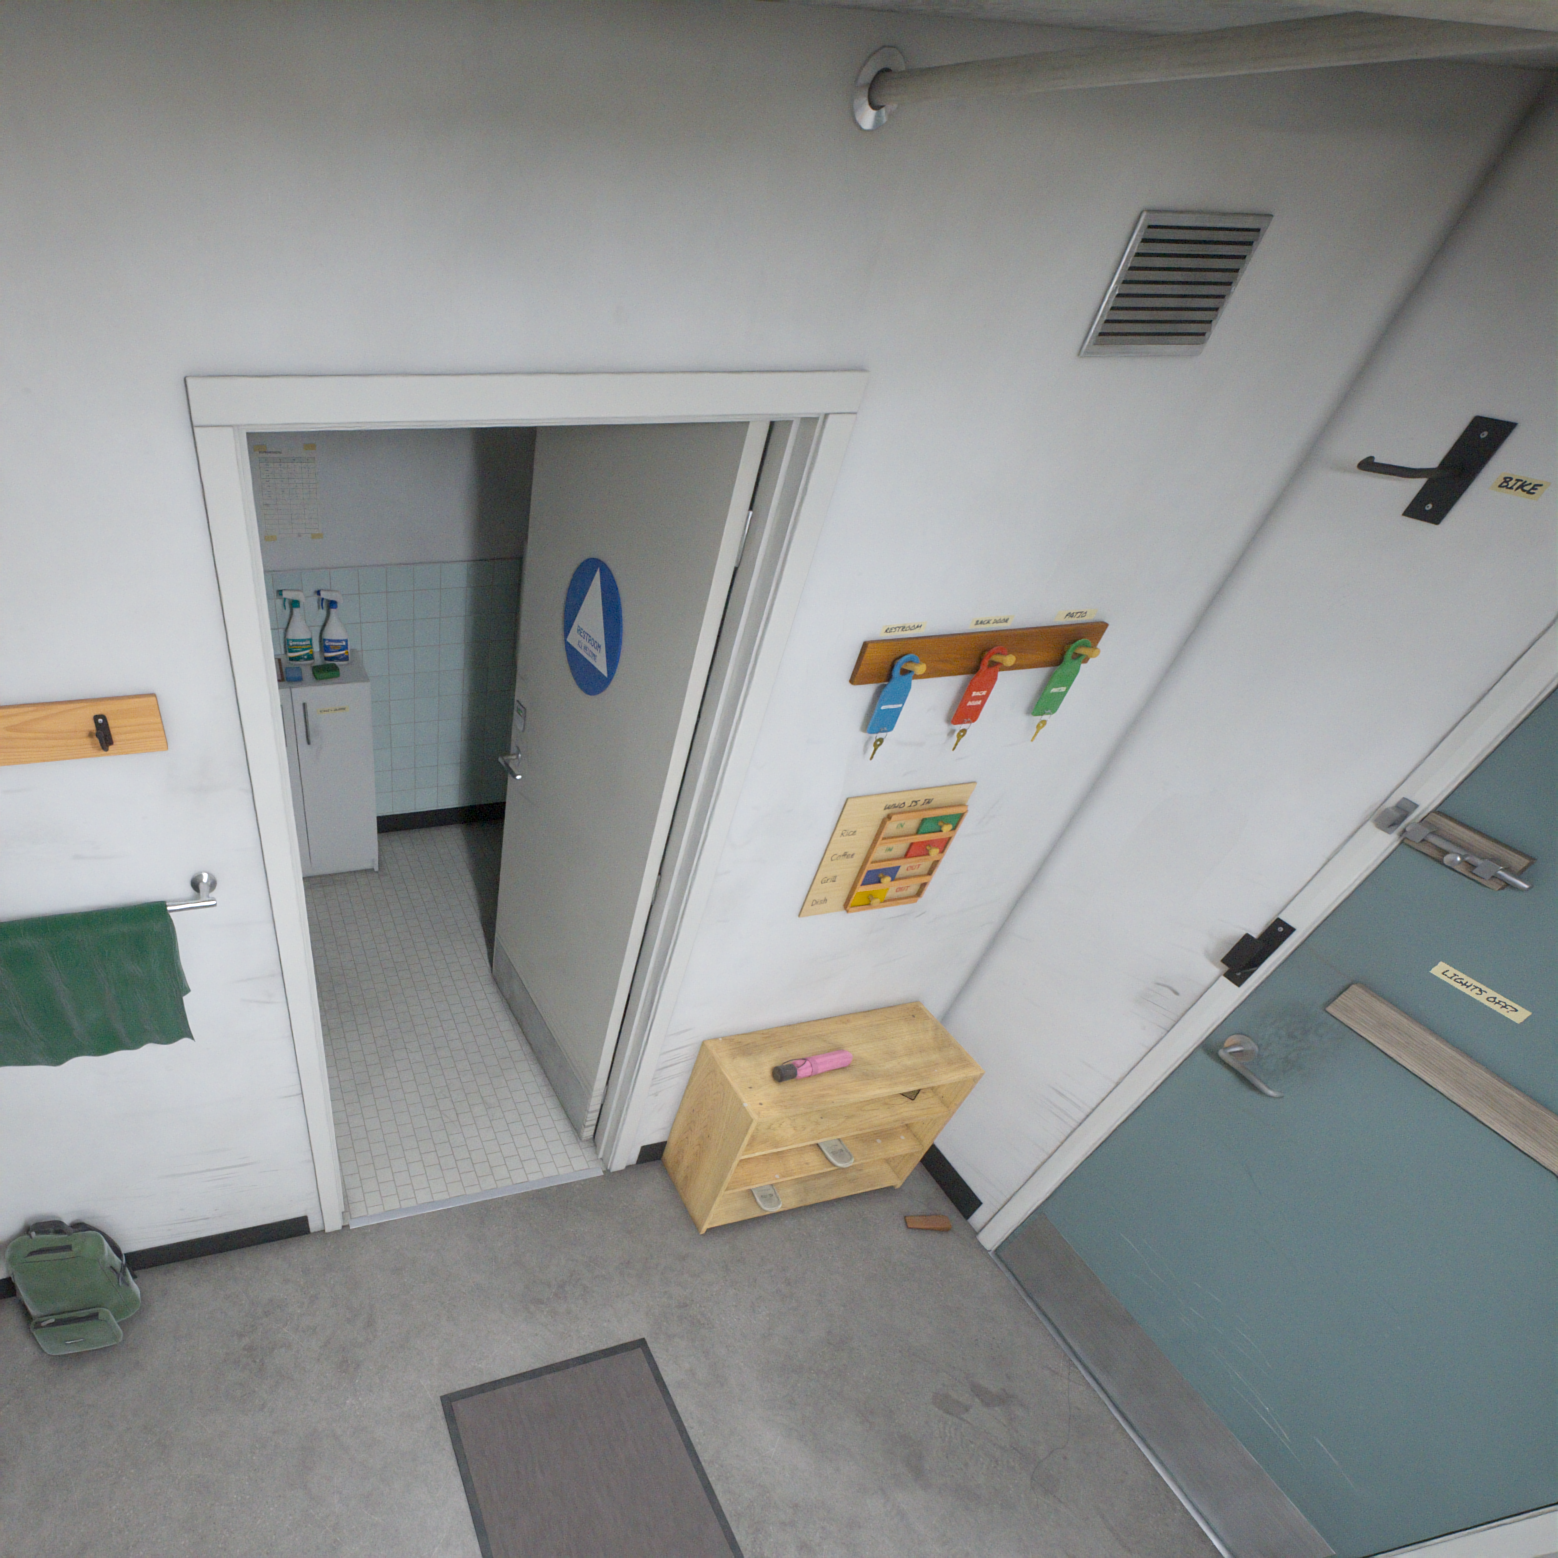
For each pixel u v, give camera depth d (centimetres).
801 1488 205.7
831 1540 198.0
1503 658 132.2
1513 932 136.2
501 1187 264.8
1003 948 232.0
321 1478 204.4
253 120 90.2
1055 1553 197.3
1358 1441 168.8
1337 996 160.3
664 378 116.1
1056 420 135.5
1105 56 76.1
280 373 106.0
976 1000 243.9
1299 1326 175.8
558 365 112.9
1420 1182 152.7
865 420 128.0
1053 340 126.8
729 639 155.8
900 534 142.5
